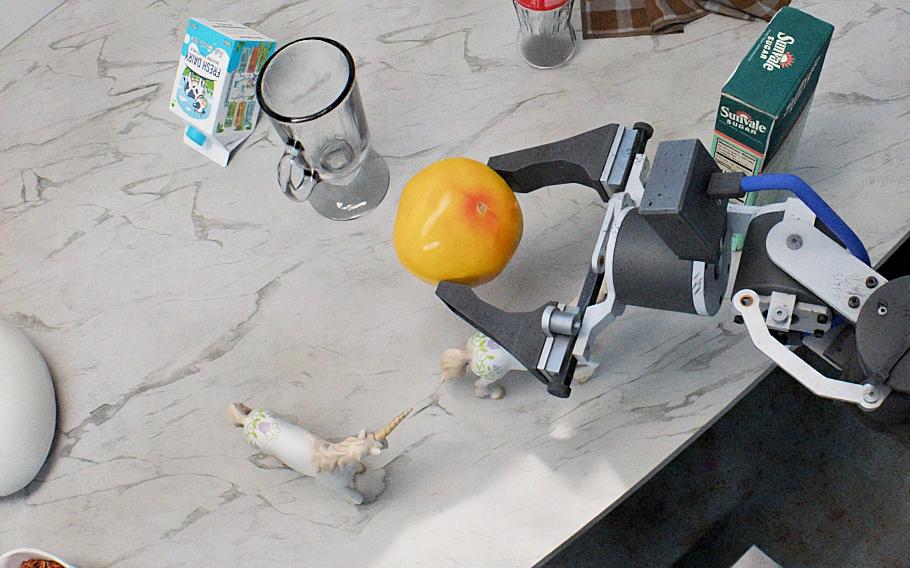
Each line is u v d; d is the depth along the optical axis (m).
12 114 0.694
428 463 0.556
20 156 0.666
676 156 0.426
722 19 0.815
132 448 0.525
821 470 1.301
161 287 0.611
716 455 1.311
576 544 1.207
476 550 0.521
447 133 0.722
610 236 0.481
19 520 0.460
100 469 0.508
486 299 0.636
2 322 0.520
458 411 0.582
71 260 0.612
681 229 0.417
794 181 0.409
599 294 0.540
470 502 0.542
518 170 0.545
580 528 0.538
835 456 1.316
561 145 0.548
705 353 0.623
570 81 0.762
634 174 0.532
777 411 1.361
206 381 0.570
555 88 0.757
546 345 0.465
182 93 0.658
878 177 0.722
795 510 1.259
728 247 0.505
